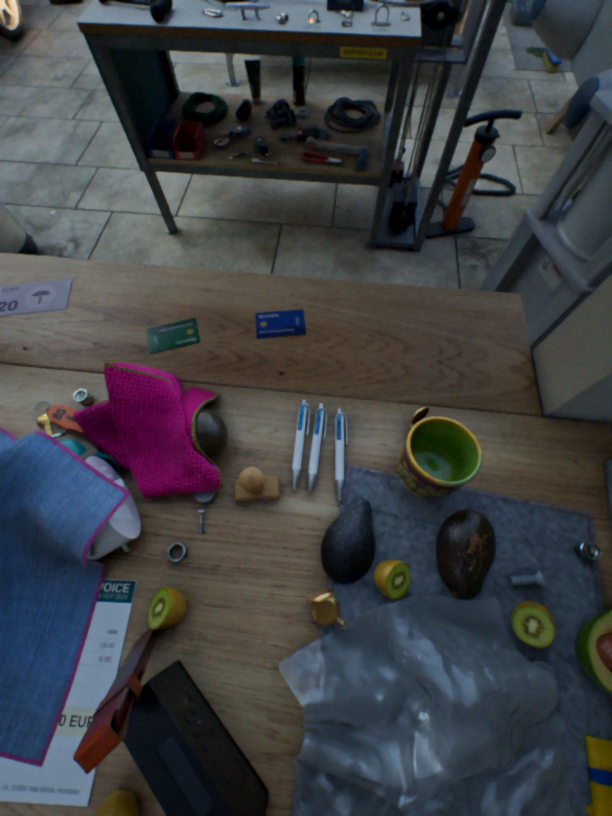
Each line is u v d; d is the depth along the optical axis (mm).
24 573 427
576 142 1103
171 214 1915
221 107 1802
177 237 1982
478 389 558
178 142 1621
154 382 469
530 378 565
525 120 2431
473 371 571
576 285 1187
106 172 2228
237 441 525
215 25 1198
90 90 2636
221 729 378
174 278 659
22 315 626
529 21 2974
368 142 1668
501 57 2793
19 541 411
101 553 403
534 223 1301
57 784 367
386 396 554
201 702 385
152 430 475
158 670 409
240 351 591
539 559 451
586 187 1156
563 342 514
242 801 318
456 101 2535
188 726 334
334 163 1594
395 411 543
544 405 544
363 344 595
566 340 508
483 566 399
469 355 584
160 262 1903
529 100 2533
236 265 1890
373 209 2066
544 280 1404
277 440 525
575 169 1150
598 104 1001
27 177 2215
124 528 413
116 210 2079
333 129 1706
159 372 507
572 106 1490
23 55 2871
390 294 639
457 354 585
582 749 374
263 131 1712
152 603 421
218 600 438
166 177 2203
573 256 1228
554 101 2526
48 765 374
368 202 2092
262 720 389
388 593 405
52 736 382
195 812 296
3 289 650
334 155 1629
